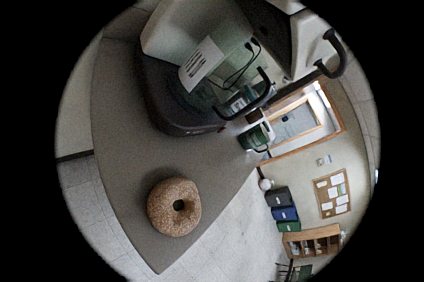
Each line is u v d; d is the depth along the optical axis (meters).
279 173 2.301
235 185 0.283
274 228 2.108
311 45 0.082
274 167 2.348
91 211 0.446
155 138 0.177
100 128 0.114
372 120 0.771
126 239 0.533
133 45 0.206
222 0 0.115
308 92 1.481
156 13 0.122
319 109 2.667
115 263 0.366
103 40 0.135
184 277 0.625
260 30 0.128
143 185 0.134
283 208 2.108
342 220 1.460
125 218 0.099
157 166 0.161
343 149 1.457
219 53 0.132
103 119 0.121
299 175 2.049
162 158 0.172
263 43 0.208
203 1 0.109
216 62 0.140
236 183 0.290
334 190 1.610
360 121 1.123
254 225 1.648
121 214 0.098
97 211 0.480
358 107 1.045
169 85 0.183
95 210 0.472
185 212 0.141
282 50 0.134
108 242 0.427
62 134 0.266
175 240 0.128
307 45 0.081
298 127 5.060
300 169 2.022
